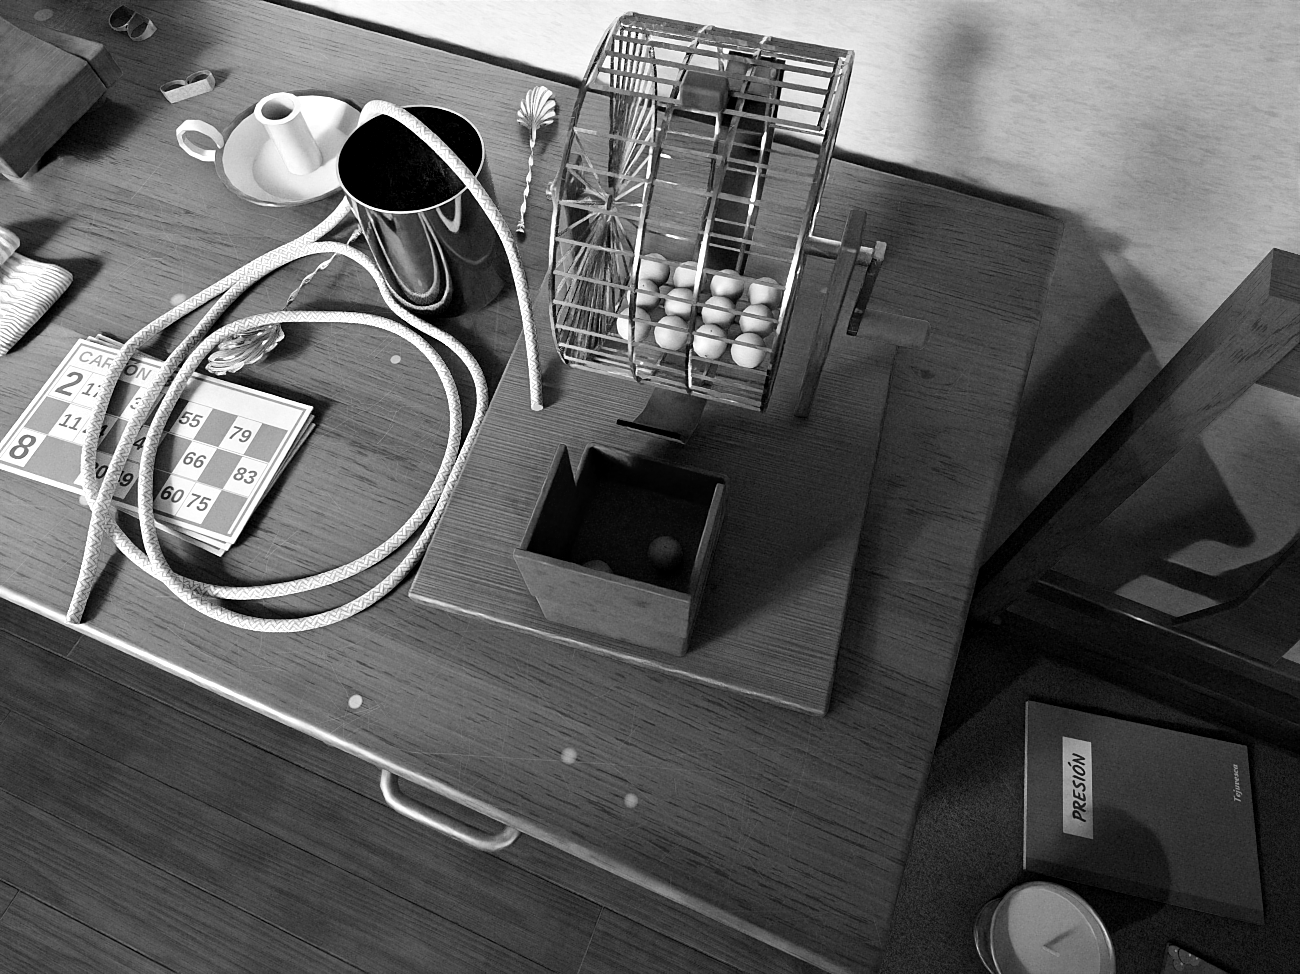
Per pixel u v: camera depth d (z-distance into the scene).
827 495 0.443
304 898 1.200
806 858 0.377
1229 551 0.815
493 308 0.515
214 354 0.484
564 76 0.625
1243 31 0.429
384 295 0.514
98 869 1.222
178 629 0.429
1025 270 0.521
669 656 0.406
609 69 0.298
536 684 0.413
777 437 0.459
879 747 0.398
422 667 0.418
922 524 0.448
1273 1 0.413
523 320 0.471
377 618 0.430
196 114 0.594
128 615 0.433
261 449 0.468
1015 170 0.547
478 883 1.204
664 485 0.430
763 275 0.523
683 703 0.408
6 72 0.546
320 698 0.412
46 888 1.212
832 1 0.497
